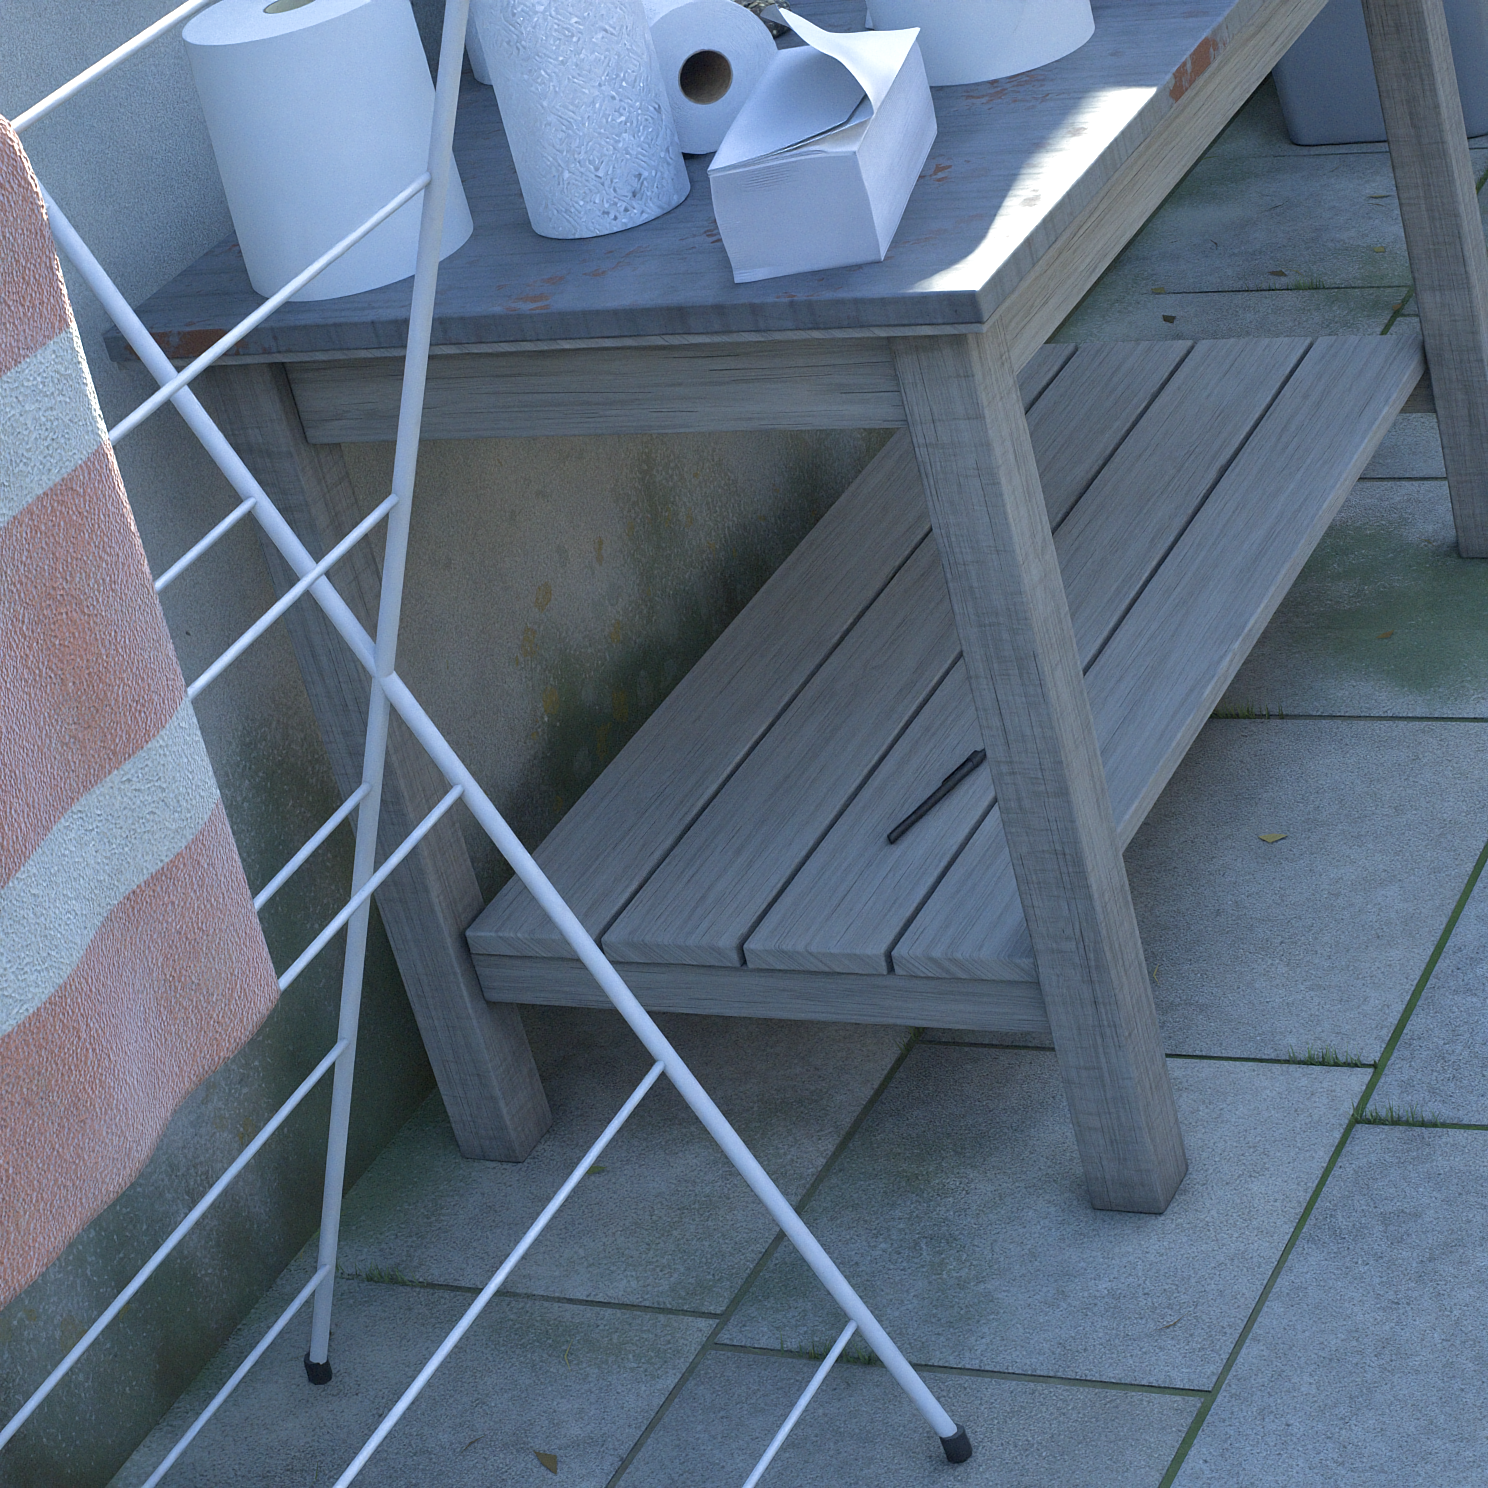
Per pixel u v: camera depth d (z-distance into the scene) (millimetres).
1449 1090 2807
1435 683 3365
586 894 2929
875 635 3210
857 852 2888
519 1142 3011
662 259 2523
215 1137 2877
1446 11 4462
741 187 2414
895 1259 2786
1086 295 4362
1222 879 3155
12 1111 1674
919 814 2906
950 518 2504
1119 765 2913
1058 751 2569
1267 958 3031
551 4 2513
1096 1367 2614
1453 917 3026
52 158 2675
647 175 2585
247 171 2585
